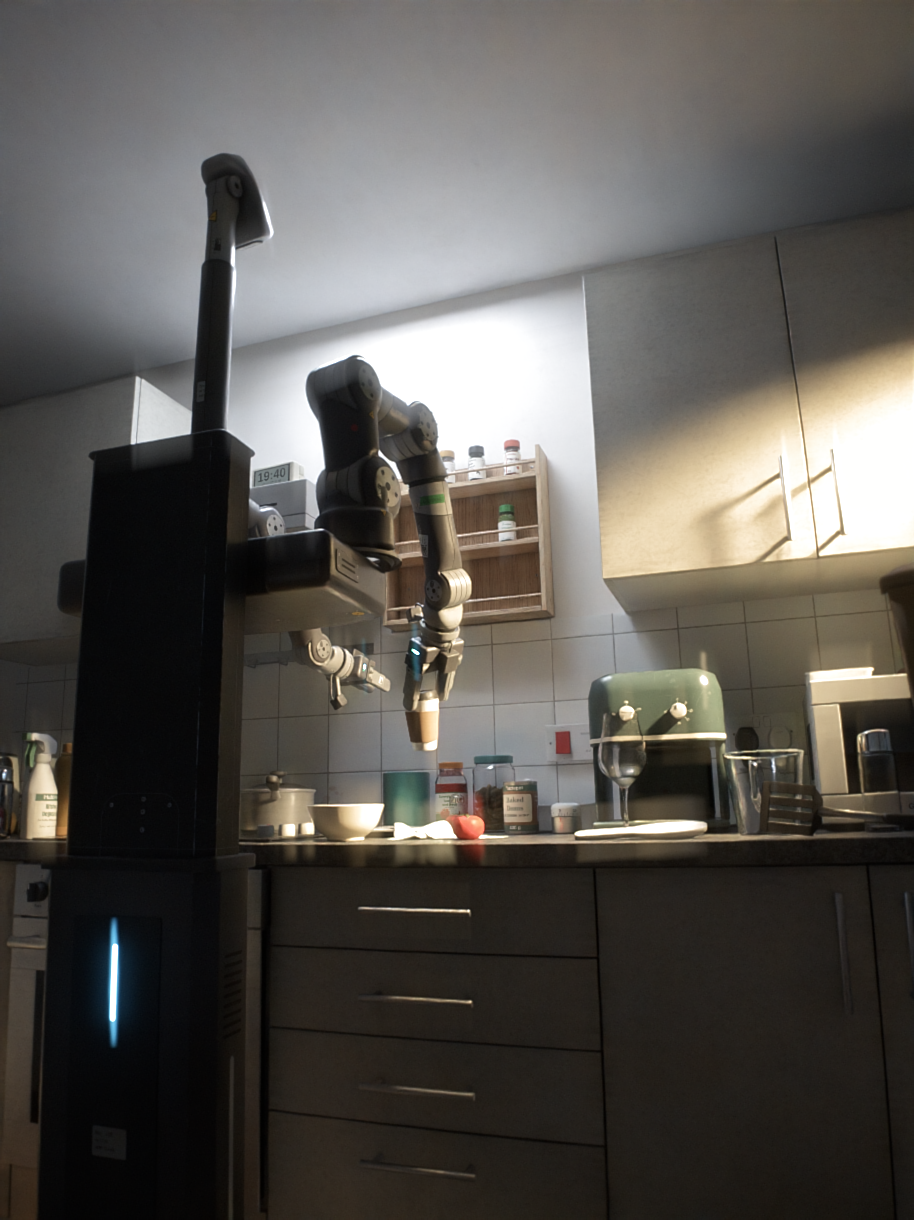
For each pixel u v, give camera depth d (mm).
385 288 2274
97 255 2090
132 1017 922
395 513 1266
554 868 1371
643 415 1728
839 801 1390
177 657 1017
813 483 1589
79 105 1621
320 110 1664
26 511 2260
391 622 2099
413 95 1634
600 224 2030
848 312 1628
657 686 1598
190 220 1977
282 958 1497
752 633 1883
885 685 1400
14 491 2291
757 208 1973
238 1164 927
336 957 1464
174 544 1051
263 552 1122
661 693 1590
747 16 1459
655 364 1741
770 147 1778
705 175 1864
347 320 2423
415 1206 1335
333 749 2171
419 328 2344
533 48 1529
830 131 1730
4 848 1725
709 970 1263
